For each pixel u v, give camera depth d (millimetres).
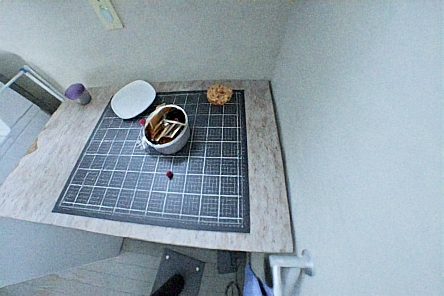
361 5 144
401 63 108
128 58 482
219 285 926
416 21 96
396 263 108
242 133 420
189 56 472
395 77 113
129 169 391
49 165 421
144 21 382
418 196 97
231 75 528
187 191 353
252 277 390
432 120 89
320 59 224
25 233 508
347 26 165
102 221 333
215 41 425
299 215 292
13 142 474
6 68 520
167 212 332
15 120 477
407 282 99
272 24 372
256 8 345
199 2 342
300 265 236
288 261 240
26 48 449
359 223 148
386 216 119
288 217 312
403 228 105
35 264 536
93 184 377
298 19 298
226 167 375
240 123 437
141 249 1054
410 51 101
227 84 529
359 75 151
